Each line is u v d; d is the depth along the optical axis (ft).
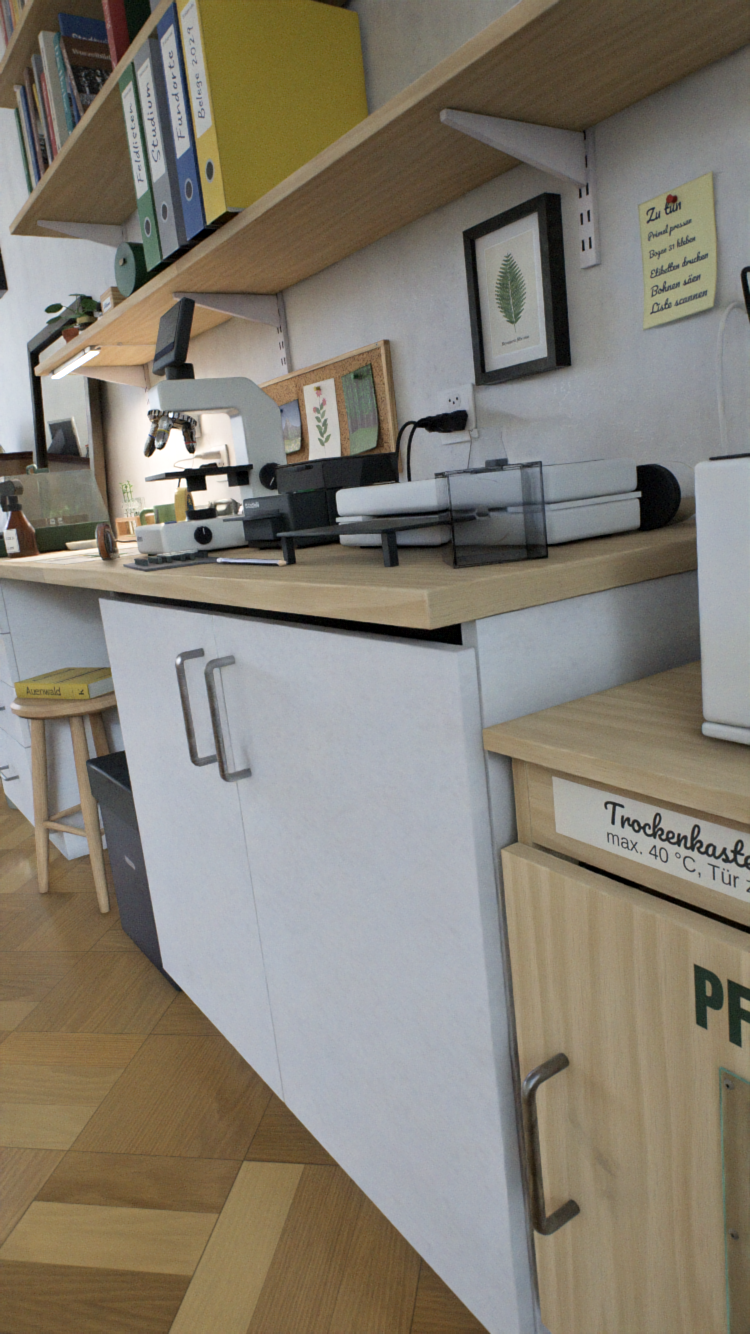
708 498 1.570
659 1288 1.858
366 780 2.454
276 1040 3.483
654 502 2.733
